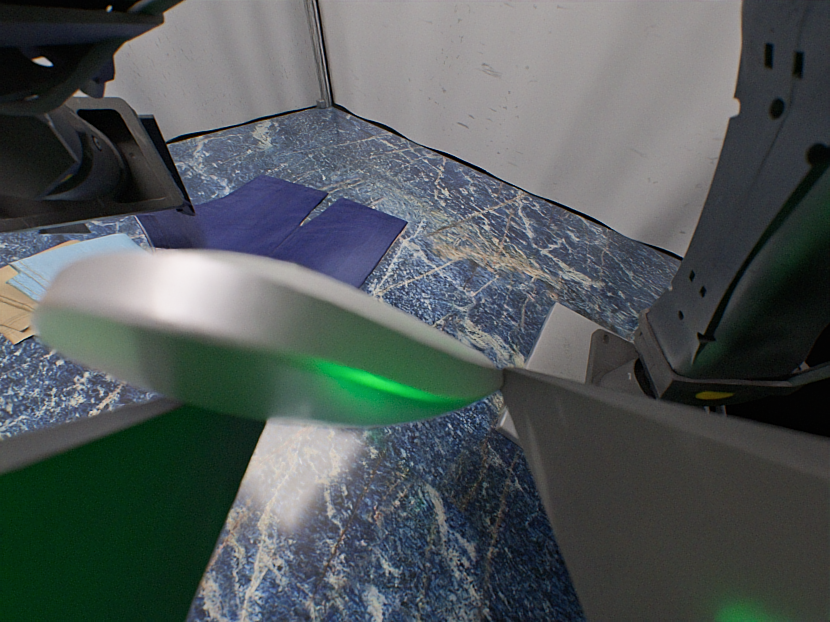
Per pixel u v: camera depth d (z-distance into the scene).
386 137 0.670
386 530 0.218
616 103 0.435
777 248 0.096
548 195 0.586
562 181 0.554
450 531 0.223
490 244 0.465
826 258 0.091
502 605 0.201
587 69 0.422
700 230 0.129
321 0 0.597
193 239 0.348
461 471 0.251
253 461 0.234
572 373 0.311
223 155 0.519
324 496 0.226
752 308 0.118
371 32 0.578
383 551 0.210
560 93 0.460
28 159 0.107
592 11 0.383
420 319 0.349
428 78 0.561
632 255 0.505
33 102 0.099
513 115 0.525
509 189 0.595
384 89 0.652
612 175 0.503
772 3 0.069
